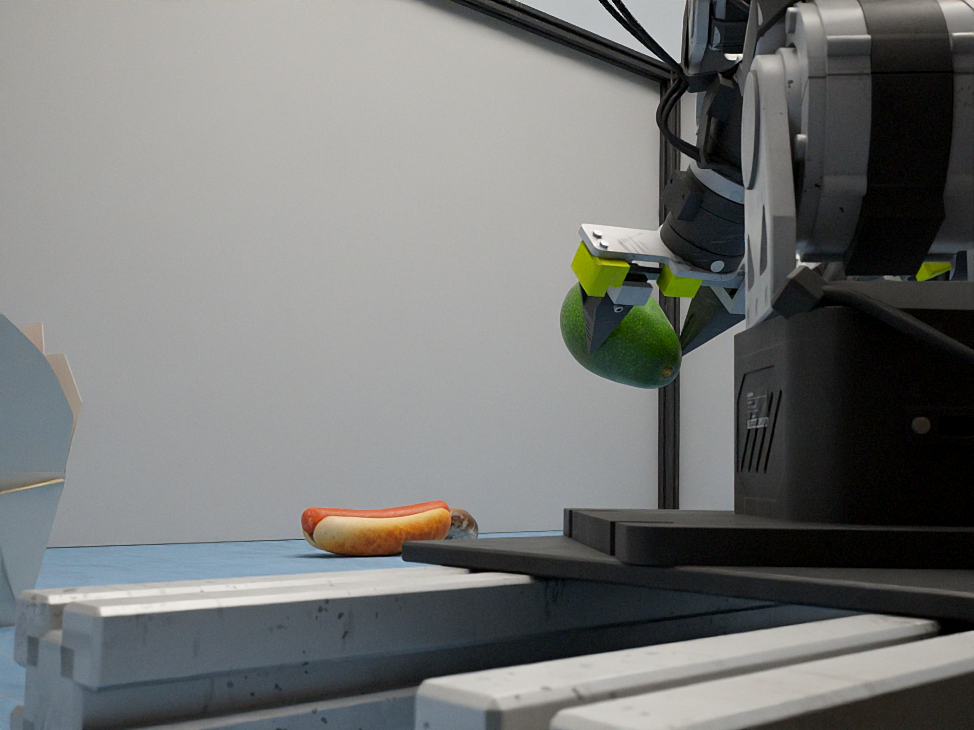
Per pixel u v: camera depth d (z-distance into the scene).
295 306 1.076
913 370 0.298
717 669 0.168
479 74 1.258
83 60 0.943
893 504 0.295
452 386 1.208
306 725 0.247
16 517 0.464
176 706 0.233
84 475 0.926
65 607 0.226
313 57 1.105
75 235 0.931
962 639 0.195
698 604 0.345
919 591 0.223
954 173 0.321
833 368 0.299
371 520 0.869
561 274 1.334
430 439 1.183
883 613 0.228
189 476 0.991
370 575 0.292
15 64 0.904
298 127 1.088
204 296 1.010
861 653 0.177
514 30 1.300
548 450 1.304
